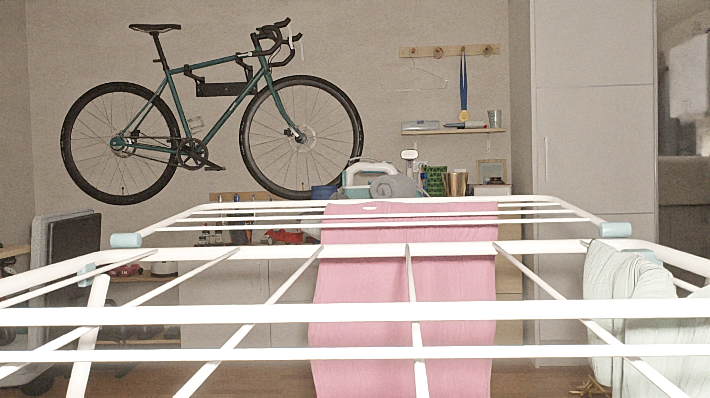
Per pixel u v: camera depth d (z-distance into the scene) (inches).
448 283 33.77
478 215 33.70
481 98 148.02
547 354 9.41
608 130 124.26
